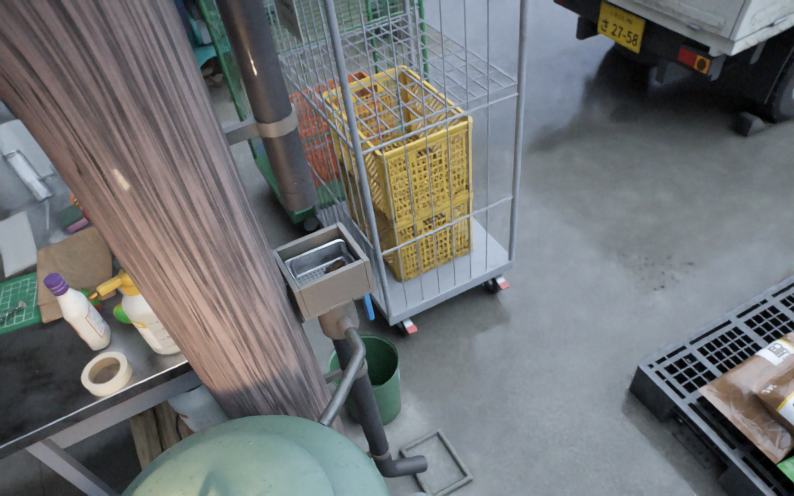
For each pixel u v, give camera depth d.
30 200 1.803
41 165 2.282
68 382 1.311
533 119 3.279
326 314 1.148
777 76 2.716
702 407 1.870
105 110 0.620
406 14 2.149
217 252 0.832
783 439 1.683
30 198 1.811
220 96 3.856
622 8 2.863
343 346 1.255
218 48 2.496
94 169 0.668
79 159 0.655
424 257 2.264
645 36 2.816
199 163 0.732
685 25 2.504
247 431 0.924
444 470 1.988
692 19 2.441
